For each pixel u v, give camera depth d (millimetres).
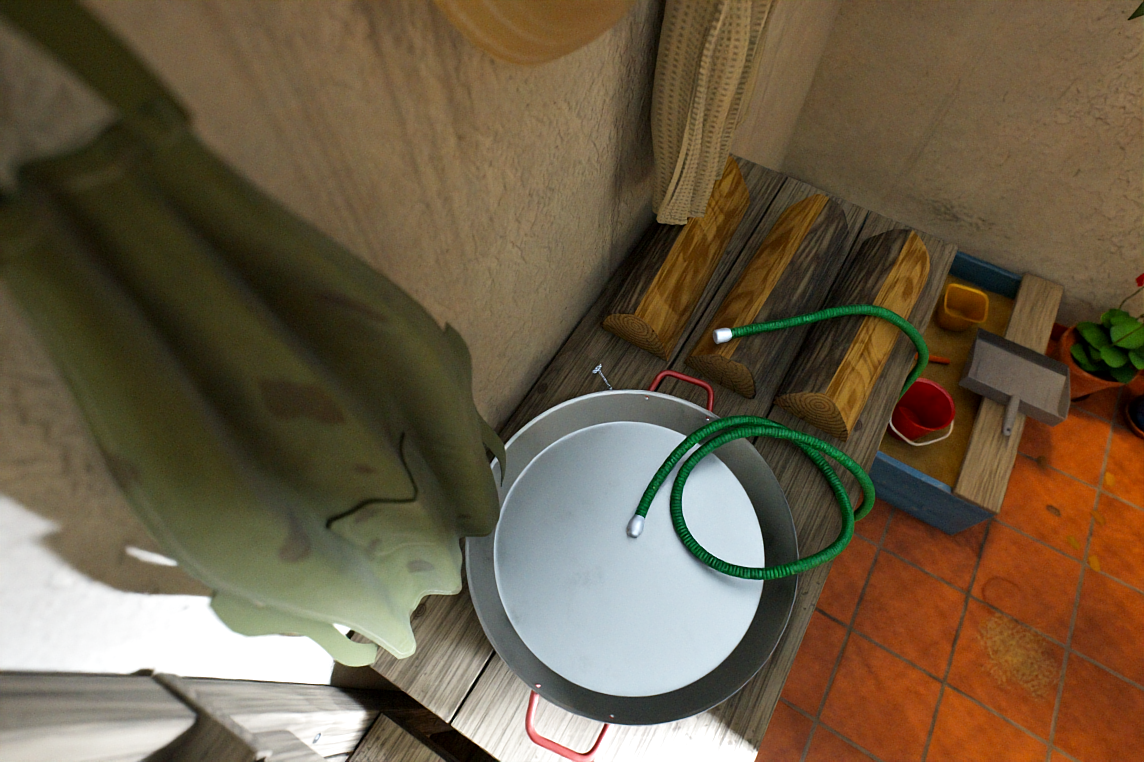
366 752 674
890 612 1564
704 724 611
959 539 1656
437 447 483
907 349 824
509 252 568
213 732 372
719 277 877
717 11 508
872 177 1855
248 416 285
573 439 752
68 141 222
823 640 1531
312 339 305
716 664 634
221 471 254
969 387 1618
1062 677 1501
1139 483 1740
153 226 194
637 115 687
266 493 309
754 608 661
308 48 286
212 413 269
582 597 664
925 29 1483
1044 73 1431
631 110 665
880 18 1514
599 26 368
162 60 236
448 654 639
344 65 308
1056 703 1475
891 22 1509
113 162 177
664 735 606
